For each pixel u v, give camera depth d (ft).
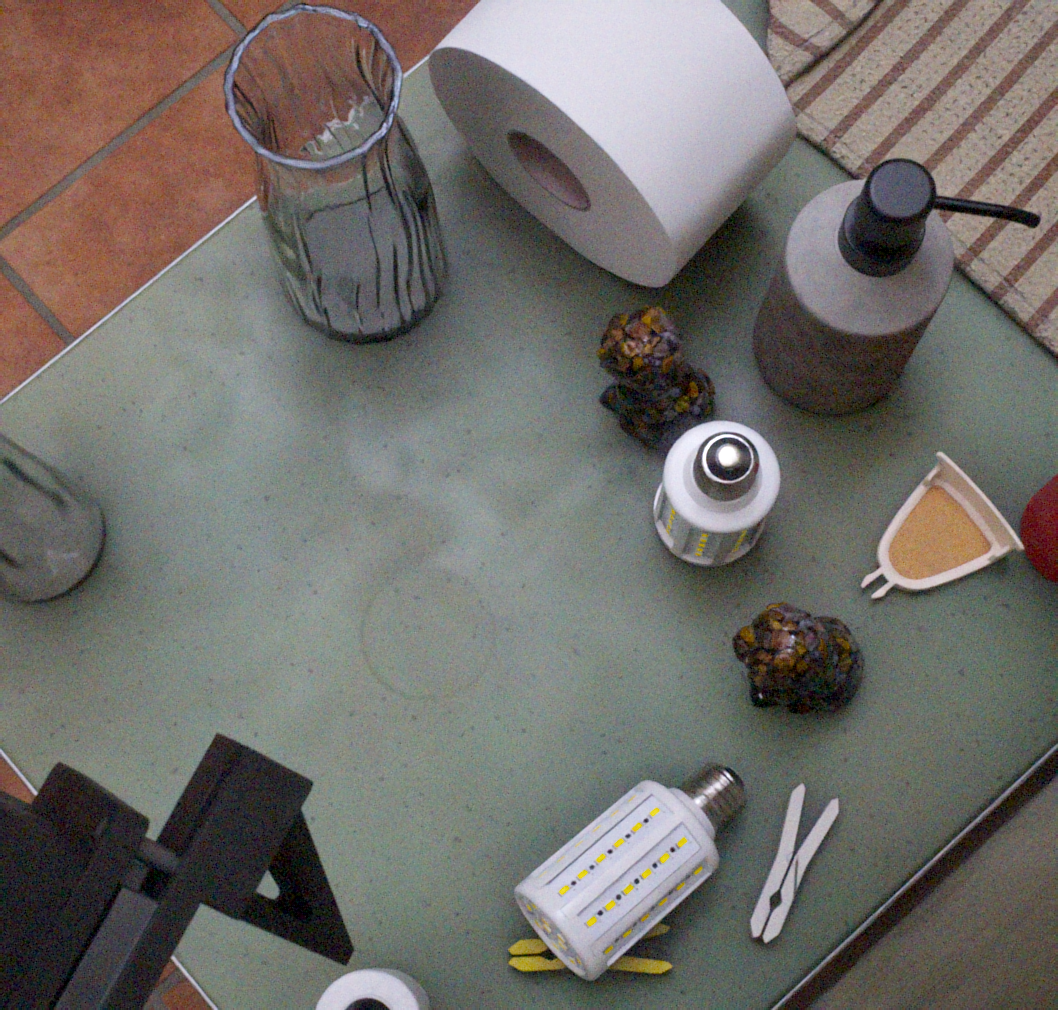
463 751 2.851
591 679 2.873
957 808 2.827
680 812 2.670
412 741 2.855
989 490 2.932
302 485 2.942
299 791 1.289
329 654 2.884
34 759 2.853
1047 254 2.994
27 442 2.961
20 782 5.200
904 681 2.869
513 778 2.841
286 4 5.705
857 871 2.808
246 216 3.039
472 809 2.832
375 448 2.954
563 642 2.886
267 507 2.935
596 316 2.998
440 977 2.779
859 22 3.066
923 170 2.381
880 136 3.036
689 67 2.597
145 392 2.977
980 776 2.837
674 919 2.795
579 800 2.834
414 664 2.880
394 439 2.957
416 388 2.975
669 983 2.775
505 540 2.921
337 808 2.834
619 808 2.737
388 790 2.839
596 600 2.899
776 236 3.025
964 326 2.990
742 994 2.771
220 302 3.008
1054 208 3.013
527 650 2.883
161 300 3.010
